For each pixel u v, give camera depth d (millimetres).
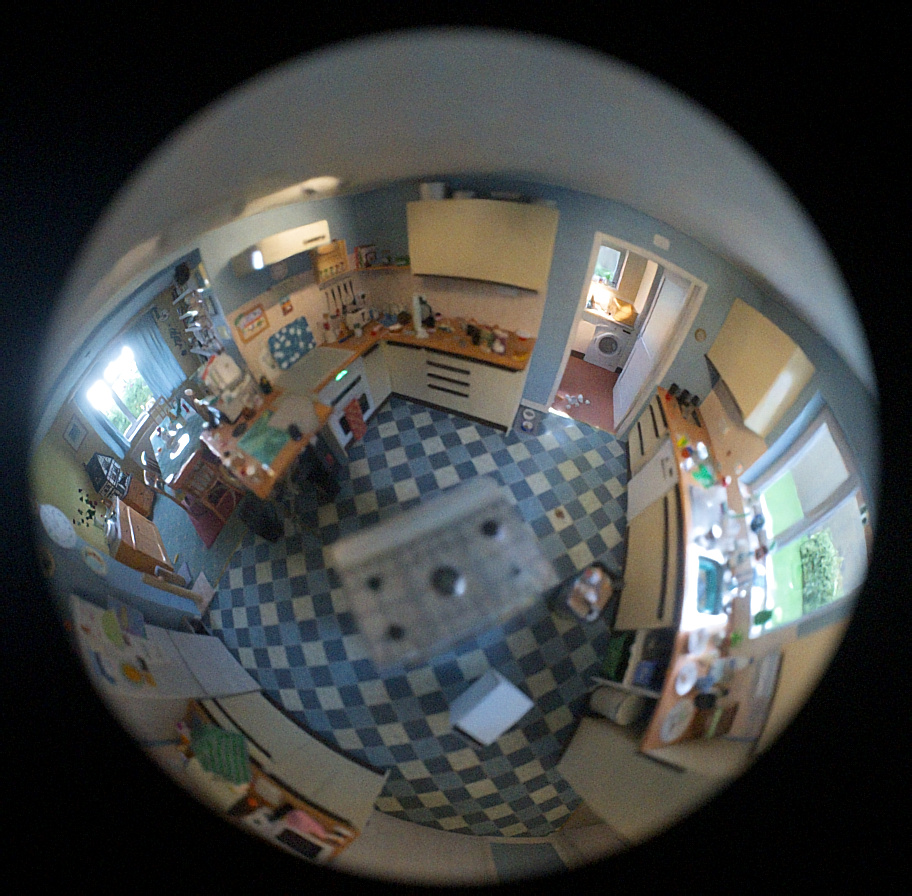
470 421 2750
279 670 1179
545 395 2689
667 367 1694
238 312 1193
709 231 429
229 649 1155
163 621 770
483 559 1046
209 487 1668
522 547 1076
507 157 592
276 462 1314
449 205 1239
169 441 1559
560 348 2172
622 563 1772
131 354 1130
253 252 825
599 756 508
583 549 1895
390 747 912
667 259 1021
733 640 465
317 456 1950
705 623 678
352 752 828
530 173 824
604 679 1134
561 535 1982
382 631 845
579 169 532
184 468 1296
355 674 1286
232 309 1135
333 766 570
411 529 1097
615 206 924
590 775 408
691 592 814
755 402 753
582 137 229
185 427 1742
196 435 1658
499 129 302
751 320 682
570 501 2174
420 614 873
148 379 1602
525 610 1625
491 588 968
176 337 1889
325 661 1315
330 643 1413
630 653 1284
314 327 2002
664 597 996
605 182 586
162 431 1540
